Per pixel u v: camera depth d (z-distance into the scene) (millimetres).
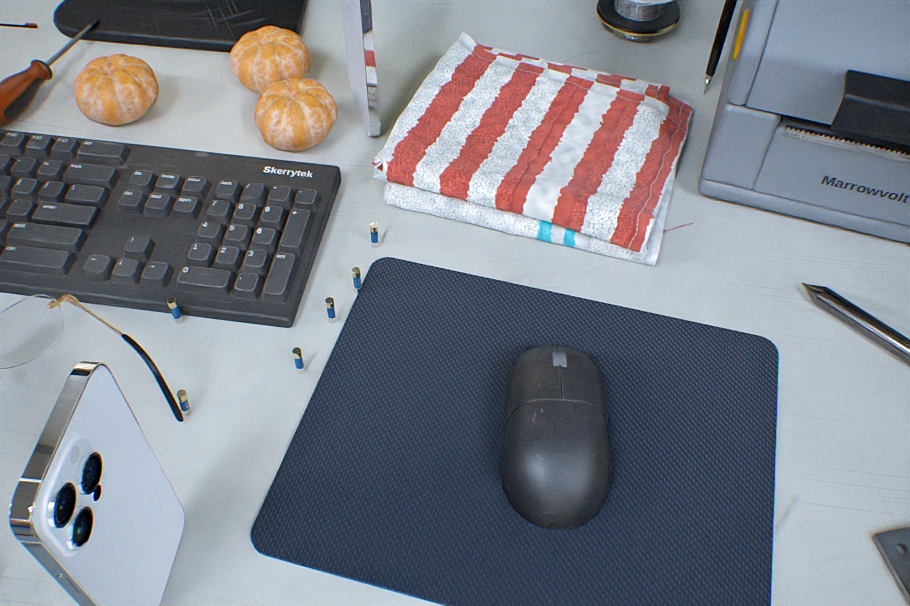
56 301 493
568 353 469
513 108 606
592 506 425
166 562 411
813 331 521
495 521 435
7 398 482
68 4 721
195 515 438
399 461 456
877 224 555
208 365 498
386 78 680
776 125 527
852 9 483
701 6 754
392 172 565
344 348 504
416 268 546
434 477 450
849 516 442
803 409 484
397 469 453
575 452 423
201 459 459
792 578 421
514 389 459
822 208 562
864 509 445
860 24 482
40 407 479
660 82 681
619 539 430
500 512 438
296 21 710
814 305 534
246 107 654
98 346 506
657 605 408
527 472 423
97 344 507
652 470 455
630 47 712
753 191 571
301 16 719
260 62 631
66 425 303
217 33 696
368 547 425
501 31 725
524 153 575
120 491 352
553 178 556
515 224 559
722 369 498
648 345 508
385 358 500
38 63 651
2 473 452
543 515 424
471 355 502
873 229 558
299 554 422
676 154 595
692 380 493
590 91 620
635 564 421
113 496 346
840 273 552
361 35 561
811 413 483
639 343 509
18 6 740
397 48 707
